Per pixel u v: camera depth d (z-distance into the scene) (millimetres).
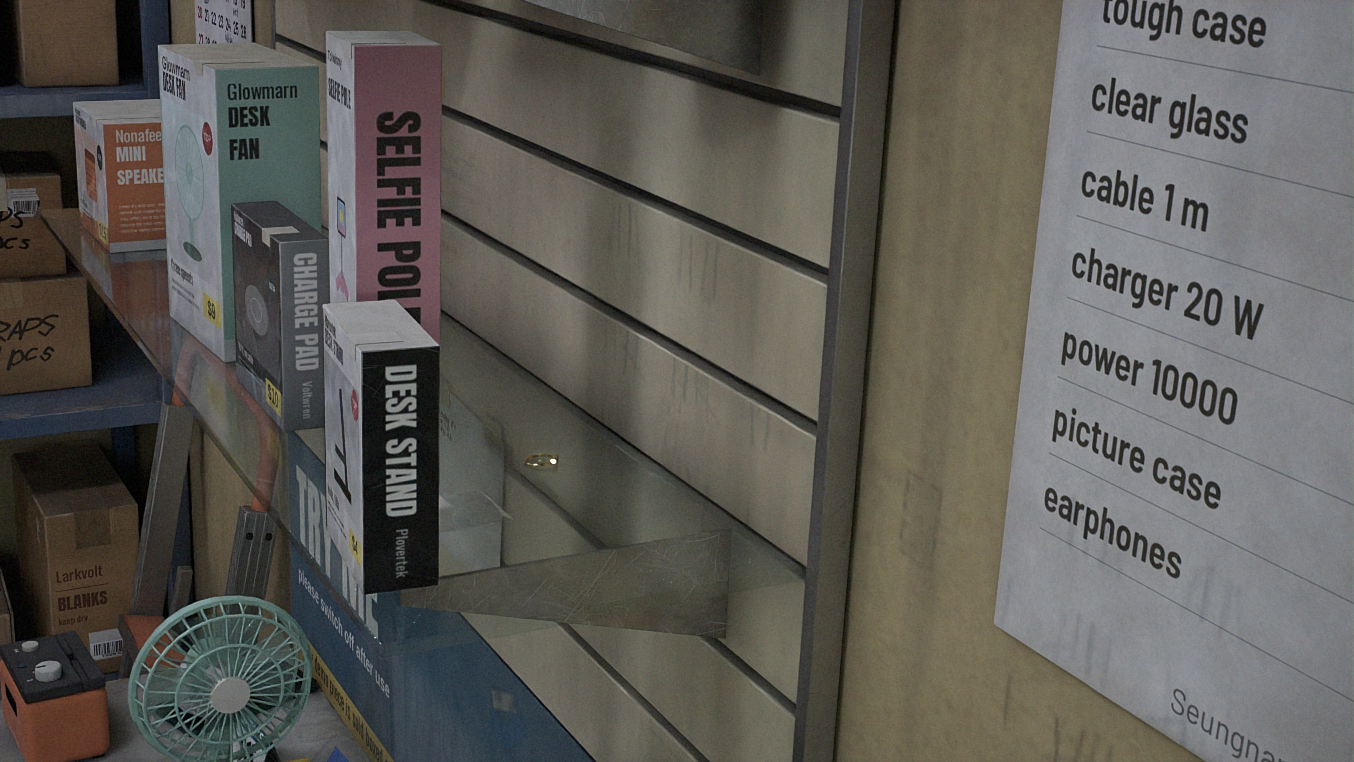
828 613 926
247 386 1169
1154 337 698
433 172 964
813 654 929
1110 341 721
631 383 1095
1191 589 694
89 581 2456
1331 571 630
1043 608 778
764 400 962
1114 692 742
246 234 1129
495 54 1236
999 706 822
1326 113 610
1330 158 611
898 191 851
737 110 942
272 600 2075
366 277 966
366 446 847
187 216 1262
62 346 2384
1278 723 660
